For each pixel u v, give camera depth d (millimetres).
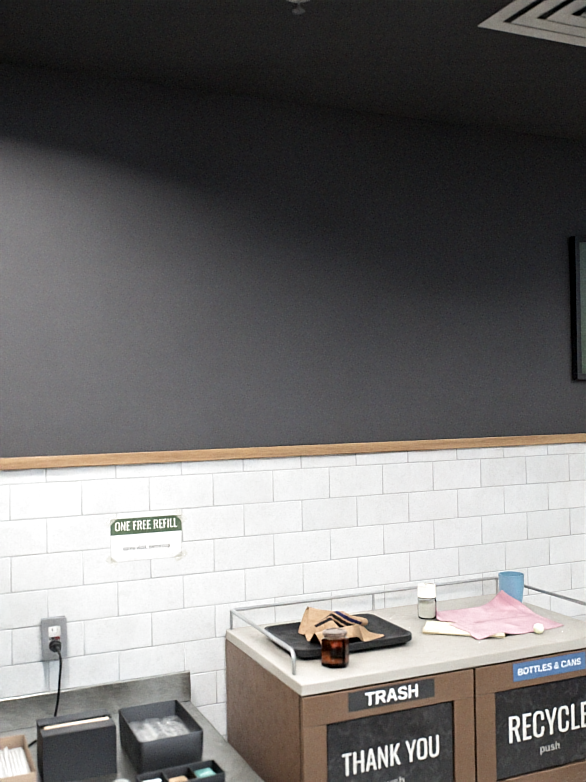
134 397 2588
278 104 2789
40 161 2485
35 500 2469
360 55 2435
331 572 2847
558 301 3242
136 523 2585
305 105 2828
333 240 2864
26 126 2471
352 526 2880
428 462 3004
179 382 2645
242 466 2727
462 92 2749
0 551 2429
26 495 2459
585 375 3252
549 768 2460
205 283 2682
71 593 2507
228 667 2652
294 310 2803
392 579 2940
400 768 2260
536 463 3192
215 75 2567
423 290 3003
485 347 3106
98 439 2543
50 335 2491
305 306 2819
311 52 2408
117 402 2567
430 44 2367
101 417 2548
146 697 2554
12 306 2450
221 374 2700
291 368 2797
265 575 2752
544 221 3220
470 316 3081
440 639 2517
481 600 2982
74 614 2509
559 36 2319
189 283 2661
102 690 2502
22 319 2460
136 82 2601
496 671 2380
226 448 2704
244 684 2522
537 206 3208
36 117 2482
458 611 2827
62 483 2500
